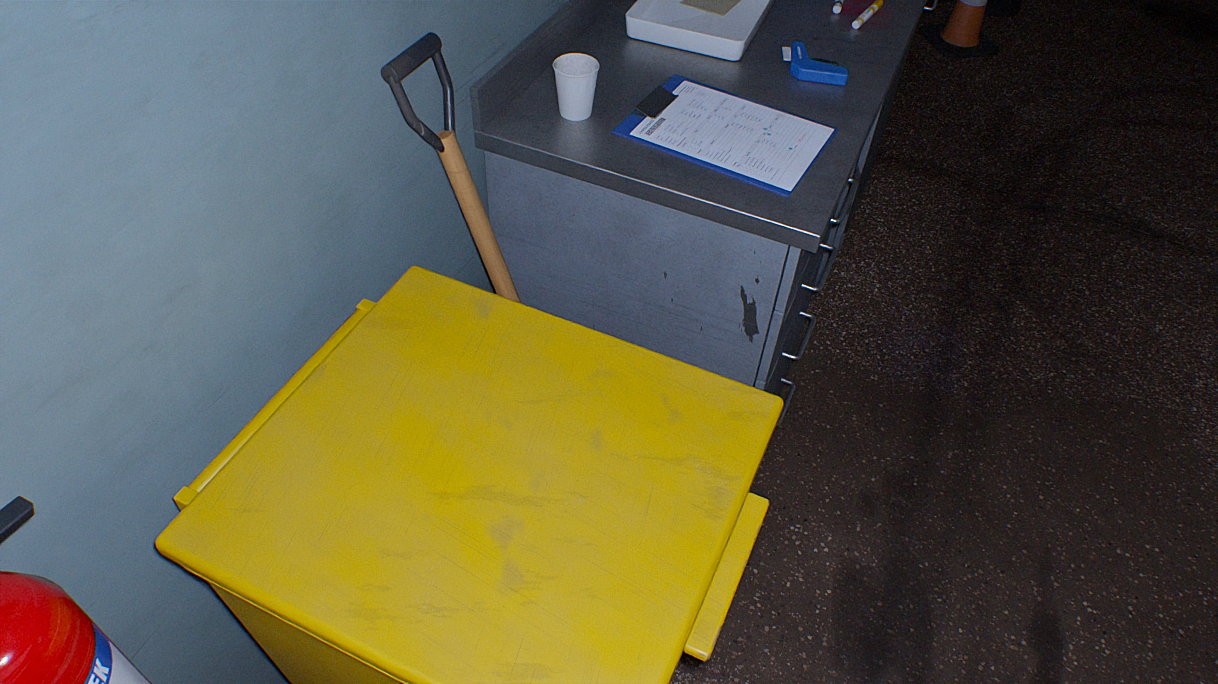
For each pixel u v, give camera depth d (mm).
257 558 843
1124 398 2251
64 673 713
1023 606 1822
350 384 1003
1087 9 3932
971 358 2329
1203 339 2422
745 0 1770
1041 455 2108
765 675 1698
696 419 989
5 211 702
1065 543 1935
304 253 1103
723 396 1015
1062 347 2374
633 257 1455
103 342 846
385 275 1307
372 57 1095
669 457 950
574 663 784
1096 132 3175
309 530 867
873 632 1769
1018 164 2997
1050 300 2508
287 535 862
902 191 2851
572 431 969
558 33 1538
